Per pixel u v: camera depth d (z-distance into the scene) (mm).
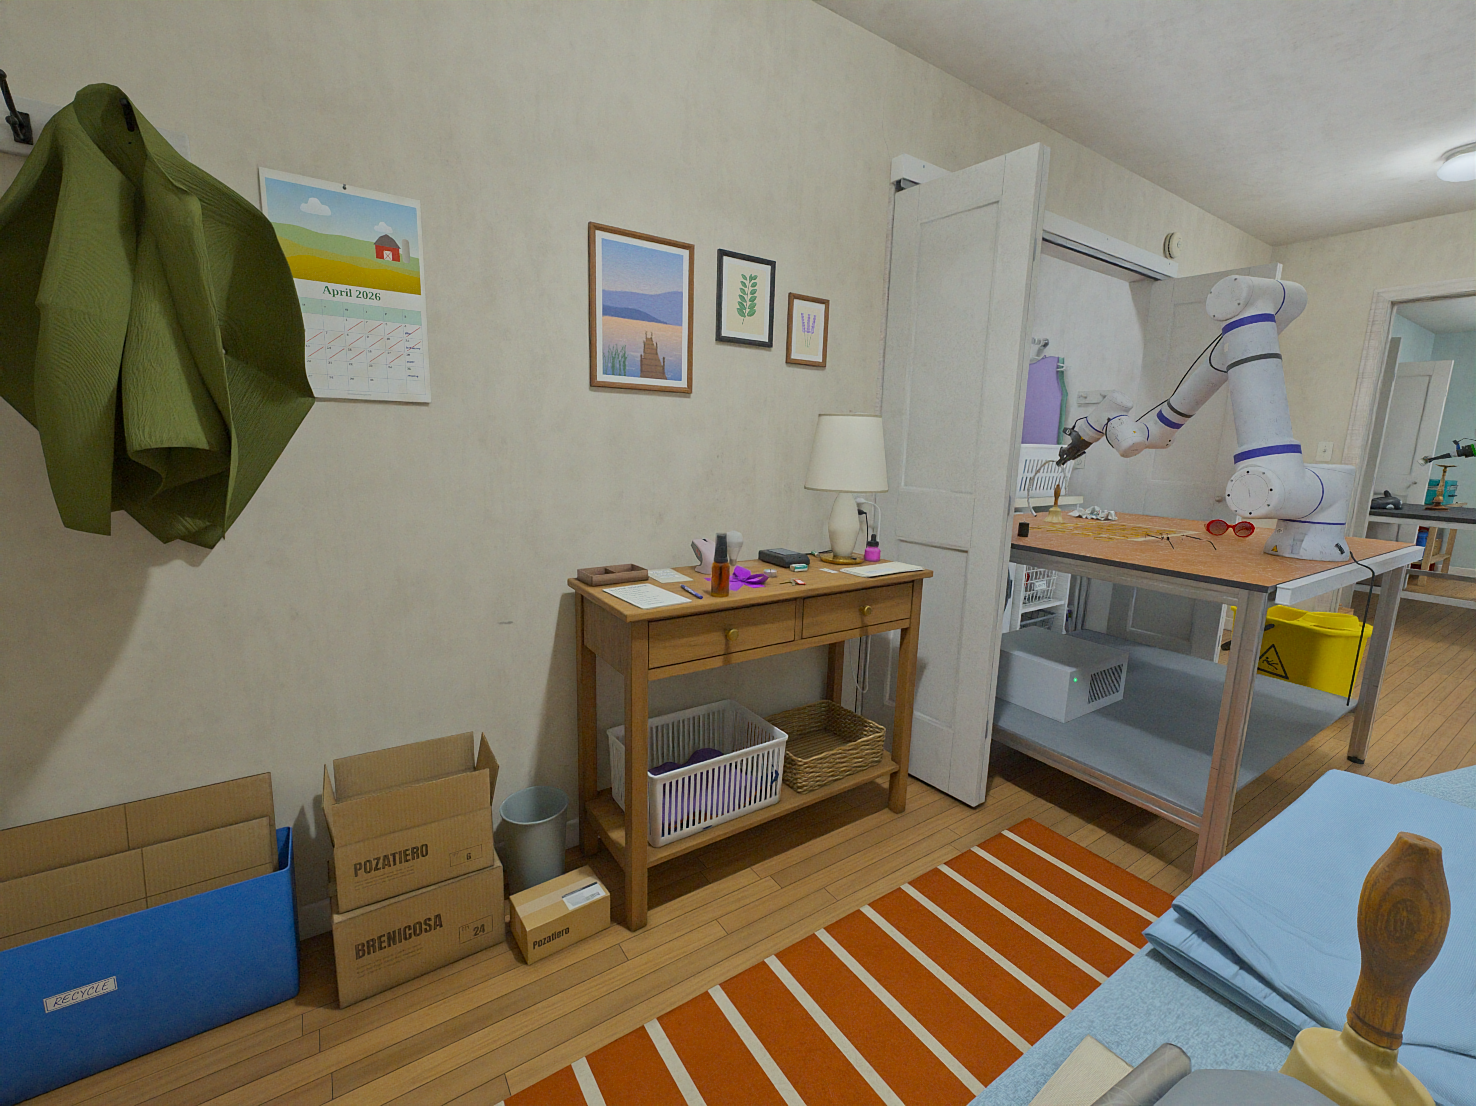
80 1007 1116
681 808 1679
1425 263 3374
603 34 1527
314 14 1226
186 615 1258
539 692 1695
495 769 1416
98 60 1079
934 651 2128
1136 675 2659
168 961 1176
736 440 1921
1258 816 2067
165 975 1178
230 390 1212
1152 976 385
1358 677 3392
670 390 1757
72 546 1153
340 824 1248
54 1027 1101
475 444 1509
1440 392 5364
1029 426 3683
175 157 1064
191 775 1303
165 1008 1187
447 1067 1177
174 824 1283
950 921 1568
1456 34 1897
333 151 1274
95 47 1074
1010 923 1567
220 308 1174
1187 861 1830
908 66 2070
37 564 1131
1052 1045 338
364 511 1402
